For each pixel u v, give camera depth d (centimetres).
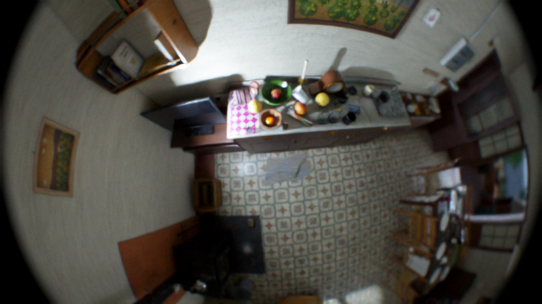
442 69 68.1
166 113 92.5
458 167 145.4
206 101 87.3
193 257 88.9
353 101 102.7
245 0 44.6
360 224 154.5
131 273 42.2
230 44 69.6
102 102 50.3
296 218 162.3
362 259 138.4
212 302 102.5
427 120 126.5
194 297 92.4
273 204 168.4
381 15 45.2
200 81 96.8
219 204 159.4
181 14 43.3
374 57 79.3
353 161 179.3
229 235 157.4
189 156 167.6
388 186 166.0
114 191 57.1
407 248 100.6
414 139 183.6
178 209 127.6
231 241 155.0
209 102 89.1
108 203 49.4
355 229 153.1
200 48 67.7
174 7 36.8
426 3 23.7
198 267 86.1
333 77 85.9
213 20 52.1
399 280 81.6
